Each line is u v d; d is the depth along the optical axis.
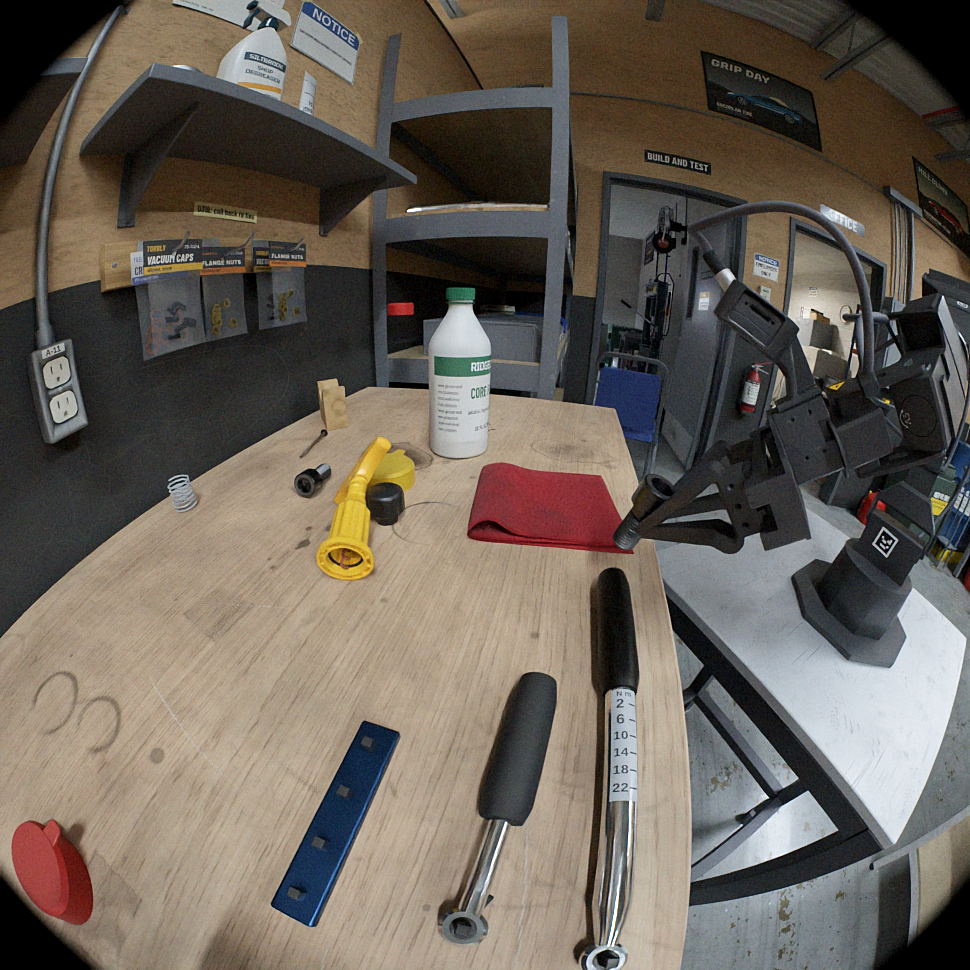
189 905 0.059
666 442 3.294
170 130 0.157
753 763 0.642
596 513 0.395
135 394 0.334
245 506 0.394
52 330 0.176
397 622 0.264
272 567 0.305
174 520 0.357
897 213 0.974
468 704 0.207
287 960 0.053
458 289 0.428
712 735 0.914
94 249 0.197
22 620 0.162
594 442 0.609
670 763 0.165
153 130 0.147
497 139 0.799
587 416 0.743
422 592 0.294
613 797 0.138
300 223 0.541
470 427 0.502
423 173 0.927
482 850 0.118
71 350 0.200
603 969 0.058
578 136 1.598
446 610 0.278
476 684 0.221
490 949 0.078
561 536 0.355
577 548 0.350
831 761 0.177
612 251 5.847
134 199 0.203
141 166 0.179
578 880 0.111
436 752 0.177
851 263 0.094
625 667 0.203
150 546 0.309
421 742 0.182
